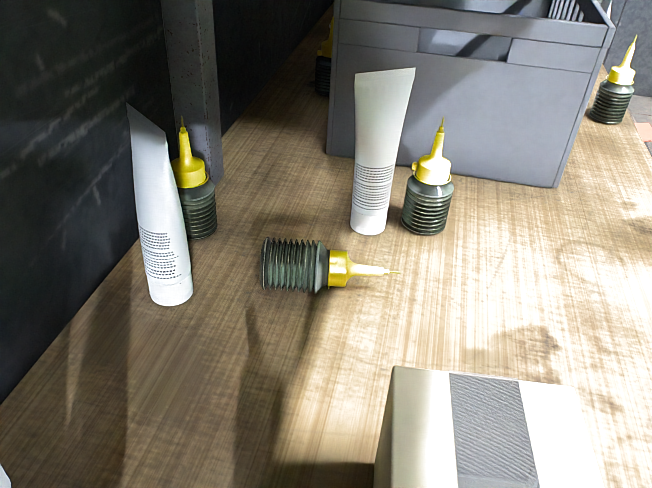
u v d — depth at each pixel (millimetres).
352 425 416
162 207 438
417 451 283
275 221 620
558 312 524
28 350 502
